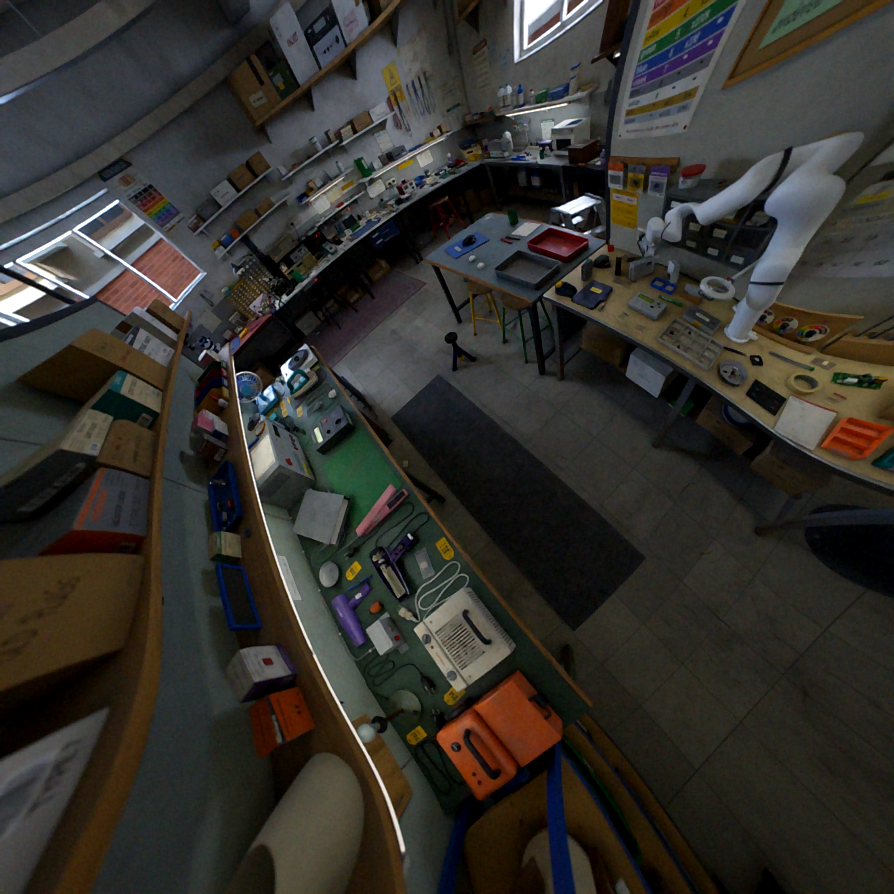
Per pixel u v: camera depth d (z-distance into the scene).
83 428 0.478
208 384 1.281
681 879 0.683
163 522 0.706
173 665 0.480
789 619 1.067
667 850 0.714
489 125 2.950
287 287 2.984
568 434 1.959
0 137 1.647
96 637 0.327
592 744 0.868
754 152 0.752
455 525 1.969
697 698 1.073
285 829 0.344
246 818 0.420
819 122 0.677
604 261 1.404
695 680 1.109
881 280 0.758
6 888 0.235
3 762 0.257
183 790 0.395
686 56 0.738
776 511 1.263
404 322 3.129
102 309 1.029
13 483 0.415
